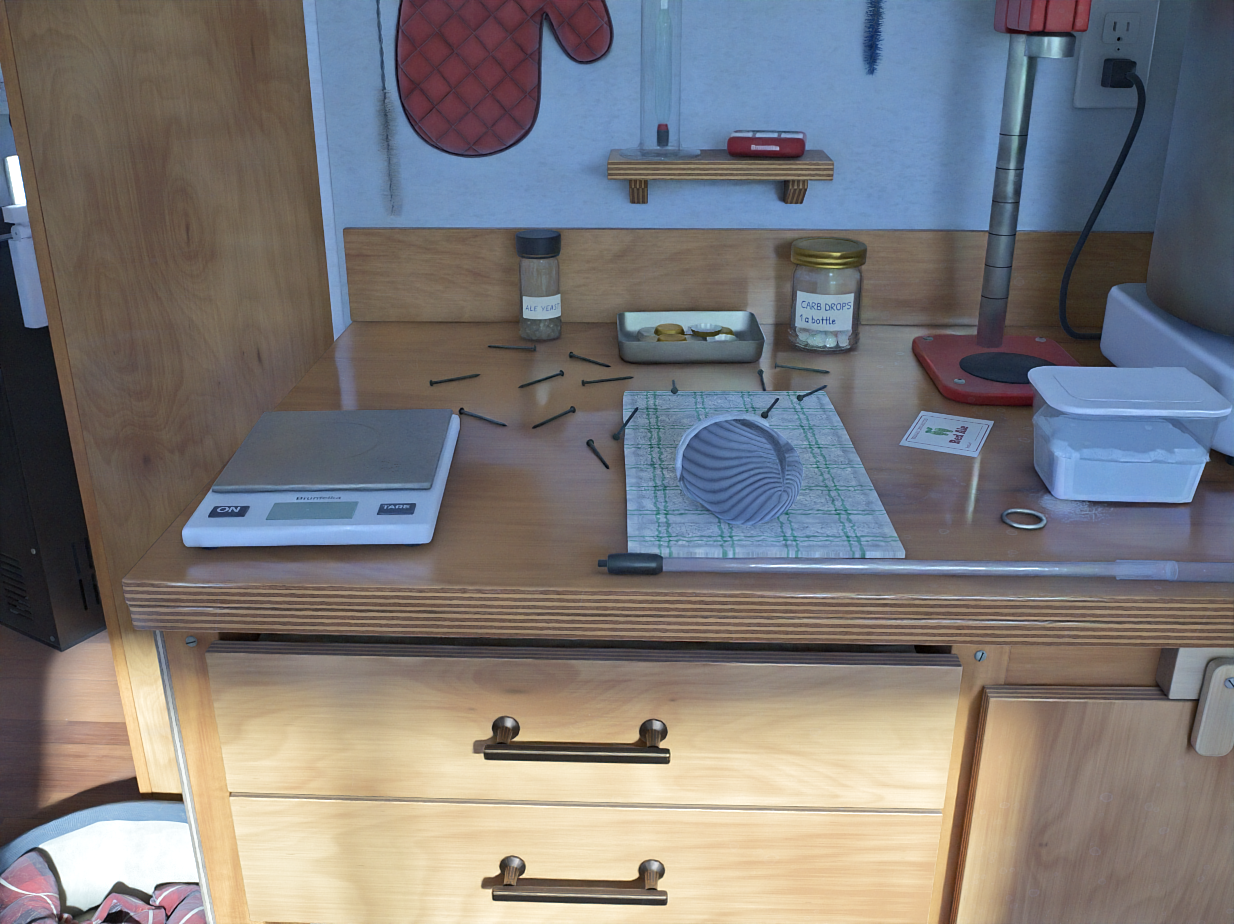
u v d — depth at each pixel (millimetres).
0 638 2310
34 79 1327
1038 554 746
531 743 768
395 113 1187
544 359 1132
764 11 1135
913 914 810
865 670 736
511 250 1224
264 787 791
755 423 788
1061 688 749
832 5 1130
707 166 1112
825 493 825
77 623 2279
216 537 745
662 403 1002
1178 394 800
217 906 857
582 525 790
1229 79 845
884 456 900
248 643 762
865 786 770
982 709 755
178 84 1323
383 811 794
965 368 1056
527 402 1018
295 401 1024
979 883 796
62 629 2252
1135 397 795
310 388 1057
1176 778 756
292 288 1409
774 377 1078
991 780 763
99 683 2161
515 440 935
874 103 1164
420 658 746
